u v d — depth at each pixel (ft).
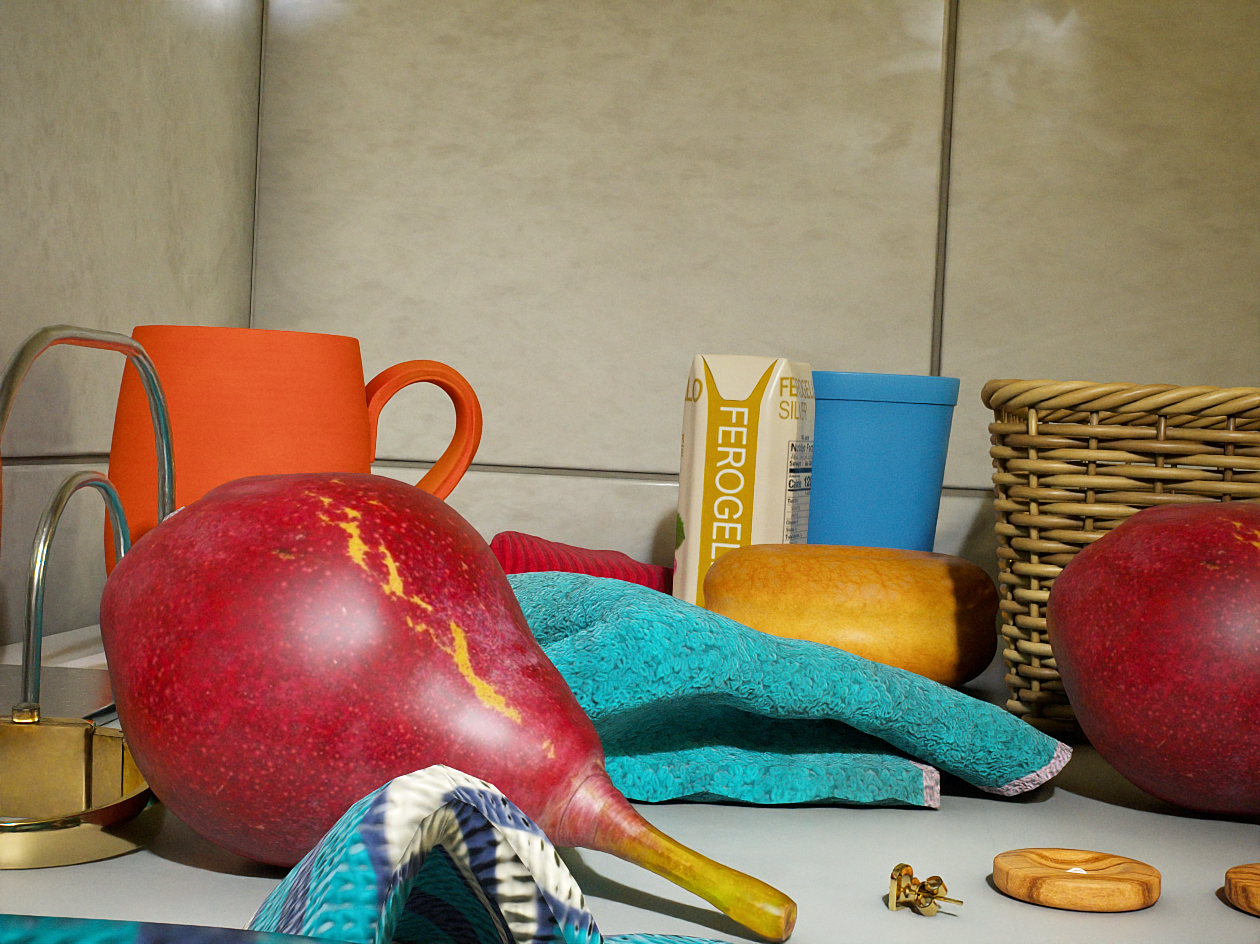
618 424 2.709
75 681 1.646
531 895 0.652
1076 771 1.505
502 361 2.729
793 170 2.671
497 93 2.724
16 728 1.151
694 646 1.237
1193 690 1.263
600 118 2.705
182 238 2.504
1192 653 1.265
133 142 2.330
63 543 2.190
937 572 1.901
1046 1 2.621
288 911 0.667
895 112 2.651
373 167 2.750
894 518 2.316
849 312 2.663
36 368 2.097
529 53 2.717
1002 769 1.337
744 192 2.680
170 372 1.916
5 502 2.041
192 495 1.897
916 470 2.315
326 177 2.760
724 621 1.267
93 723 1.164
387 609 0.985
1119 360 2.614
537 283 2.721
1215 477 1.586
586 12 2.706
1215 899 1.093
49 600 2.160
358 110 2.752
